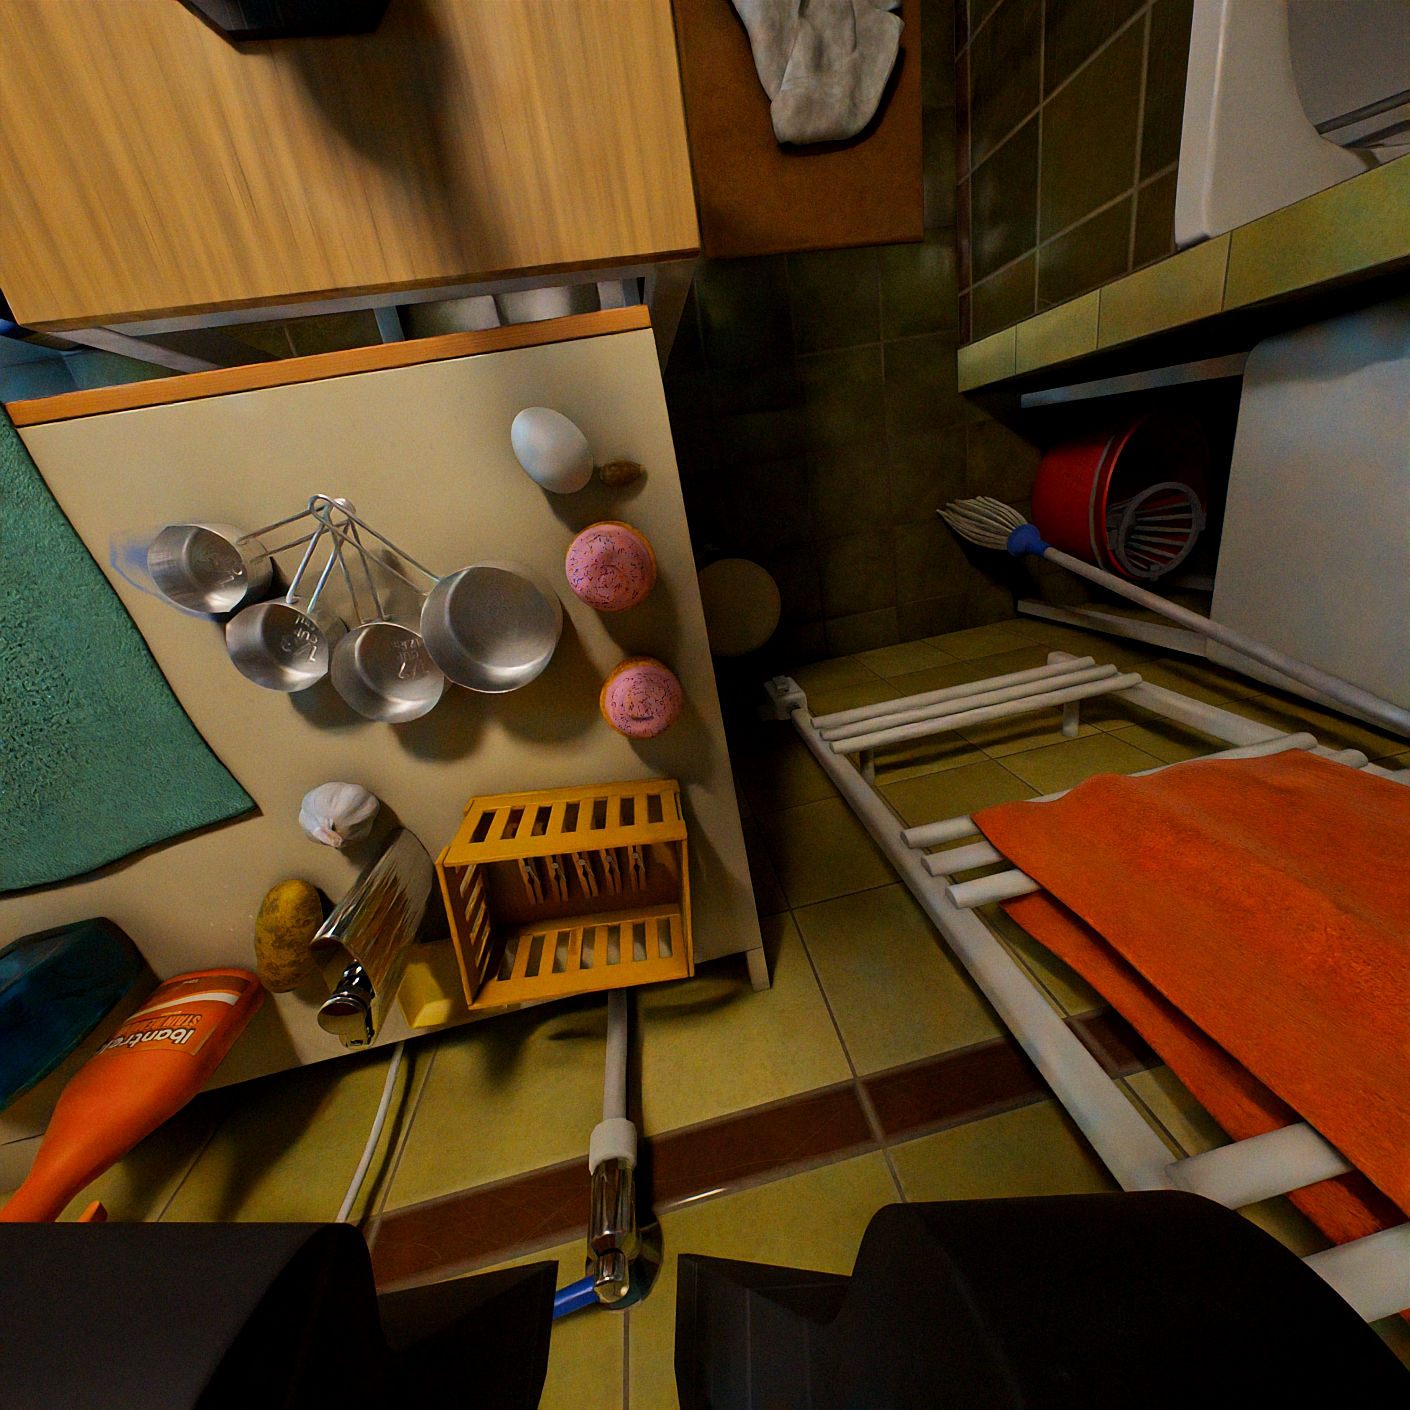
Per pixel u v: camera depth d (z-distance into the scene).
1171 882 0.449
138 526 0.347
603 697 0.395
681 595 0.413
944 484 1.333
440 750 0.422
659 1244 0.376
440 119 0.363
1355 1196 0.294
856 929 0.604
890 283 1.179
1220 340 1.155
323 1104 0.520
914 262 1.173
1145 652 1.137
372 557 0.329
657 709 0.381
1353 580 0.730
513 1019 0.571
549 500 0.378
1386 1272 0.244
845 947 0.584
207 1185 0.469
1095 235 0.857
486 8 0.350
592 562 0.343
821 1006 0.526
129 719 0.378
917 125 1.088
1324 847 0.449
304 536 0.363
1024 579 1.444
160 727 0.382
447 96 0.360
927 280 1.188
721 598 1.034
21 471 0.326
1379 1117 0.279
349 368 0.338
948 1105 0.430
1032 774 0.812
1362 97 0.935
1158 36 0.714
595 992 0.585
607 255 0.400
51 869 0.401
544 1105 0.483
